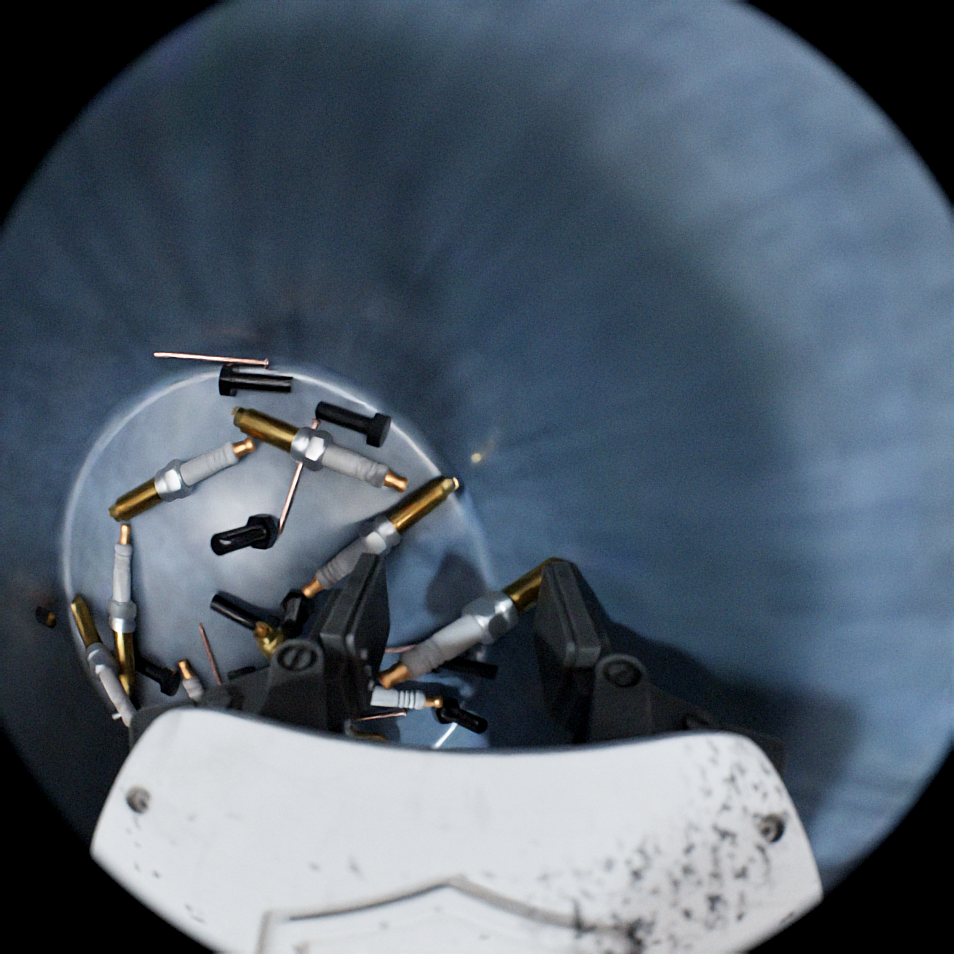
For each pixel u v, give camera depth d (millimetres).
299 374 142
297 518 141
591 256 60
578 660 77
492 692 159
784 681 60
